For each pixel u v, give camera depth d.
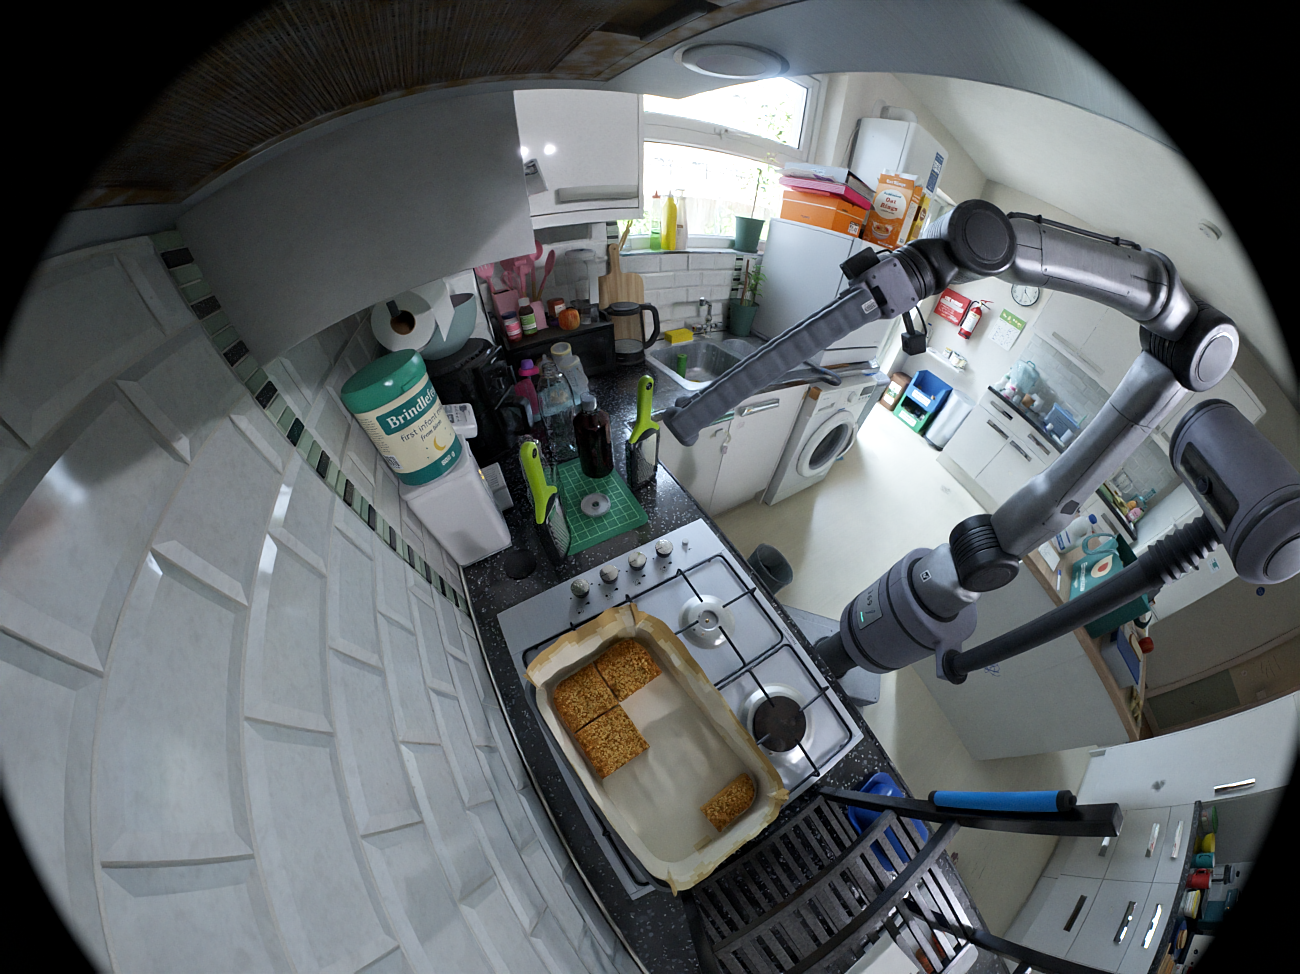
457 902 0.164
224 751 0.073
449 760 0.291
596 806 0.387
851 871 0.236
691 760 0.453
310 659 0.167
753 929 0.212
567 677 0.519
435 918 0.131
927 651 0.669
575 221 0.587
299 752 0.121
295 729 0.129
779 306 1.203
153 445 0.061
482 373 0.640
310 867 0.082
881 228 0.779
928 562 0.639
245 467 0.143
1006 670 0.889
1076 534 0.636
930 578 0.620
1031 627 0.362
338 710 0.175
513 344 0.890
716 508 1.733
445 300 0.443
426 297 0.344
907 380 2.429
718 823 0.381
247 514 0.140
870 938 0.187
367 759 0.176
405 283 0.199
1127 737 0.360
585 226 0.786
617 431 0.926
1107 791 0.600
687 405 0.370
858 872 0.234
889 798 0.285
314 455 0.247
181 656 0.067
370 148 0.087
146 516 0.058
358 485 0.338
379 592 0.313
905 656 0.732
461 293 0.604
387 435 0.369
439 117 0.092
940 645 0.602
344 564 0.257
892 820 0.258
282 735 0.116
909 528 1.906
